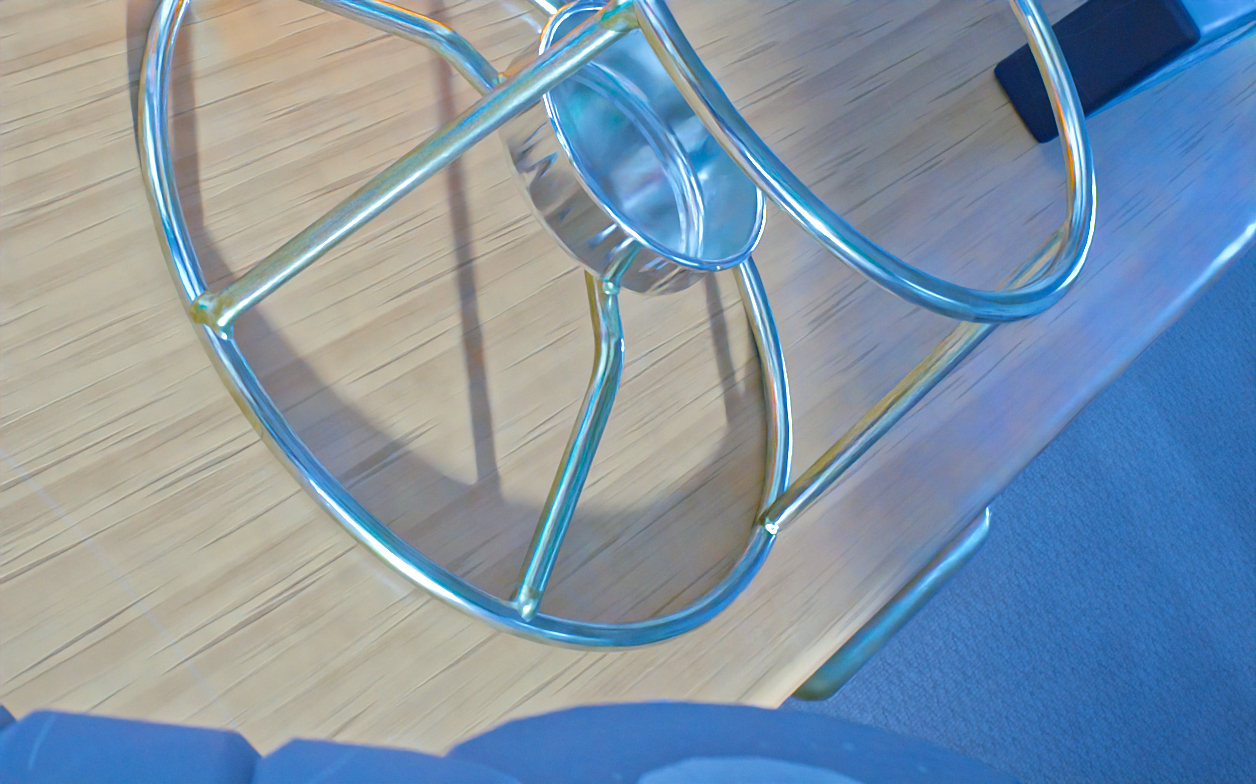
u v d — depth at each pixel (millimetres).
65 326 296
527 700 318
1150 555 2082
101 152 316
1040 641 1896
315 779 65
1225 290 2458
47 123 312
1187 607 2082
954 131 479
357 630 304
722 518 366
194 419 303
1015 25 523
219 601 291
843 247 281
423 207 355
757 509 371
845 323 417
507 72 336
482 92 340
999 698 1819
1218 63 594
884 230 441
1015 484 1987
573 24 344
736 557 361
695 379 379
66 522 281
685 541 357
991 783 72
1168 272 514
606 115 353
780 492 372
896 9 488
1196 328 2366
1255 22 551
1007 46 515
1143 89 542
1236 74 598
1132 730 1924
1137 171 529
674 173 357
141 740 66
